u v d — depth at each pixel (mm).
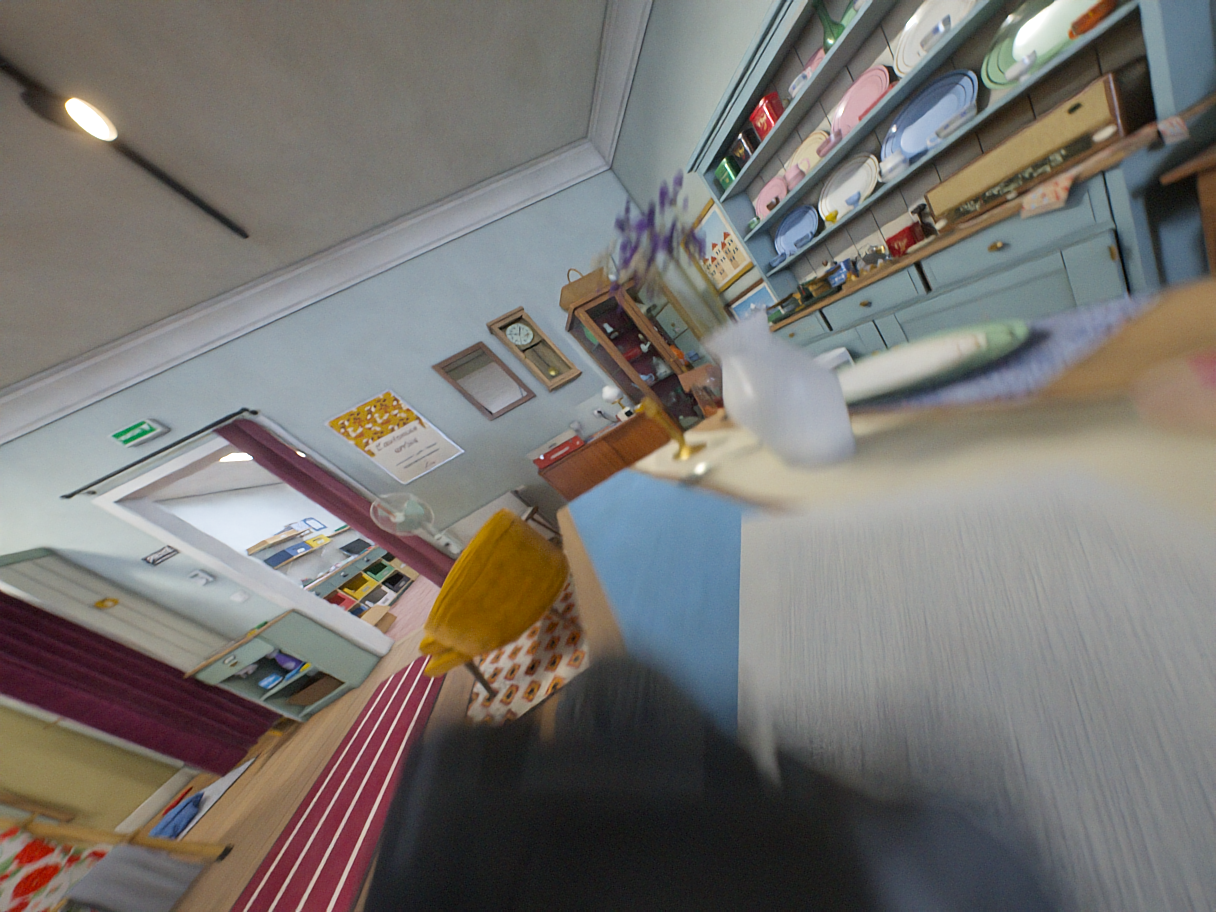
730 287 2079
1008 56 822
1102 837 82
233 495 3820
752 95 1205
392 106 1222
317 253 1614
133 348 1526
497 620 952
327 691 1863
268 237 1419
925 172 1086
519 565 1038
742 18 1132
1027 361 293
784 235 1558
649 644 225
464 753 55
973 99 897
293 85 1031
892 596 166
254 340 1714
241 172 1162
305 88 1052
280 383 1773
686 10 1220
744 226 1573
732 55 1225
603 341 1822
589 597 329
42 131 860
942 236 1077
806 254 1563
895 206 1204
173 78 895
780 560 232
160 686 1584
